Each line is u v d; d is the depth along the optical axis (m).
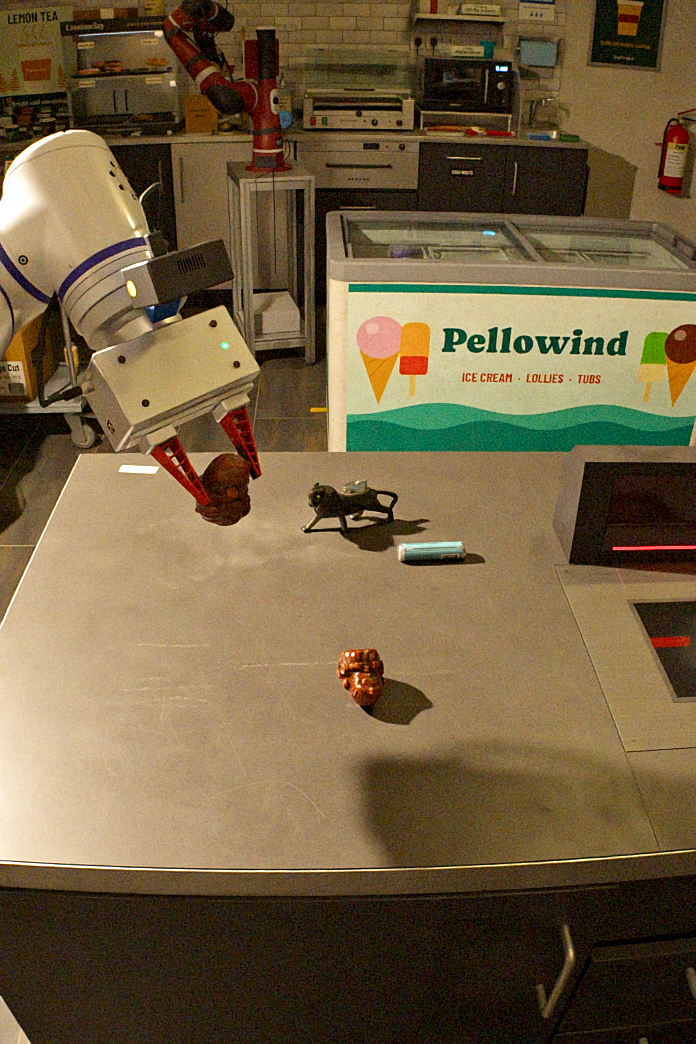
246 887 0.681
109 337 0.664
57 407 3.056
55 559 1.035
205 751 0.778
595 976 0.794
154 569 1.021
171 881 0.676
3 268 0.650
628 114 4.632
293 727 0.806
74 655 0.887
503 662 0.885
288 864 0.673
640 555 1.033
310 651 0.899
